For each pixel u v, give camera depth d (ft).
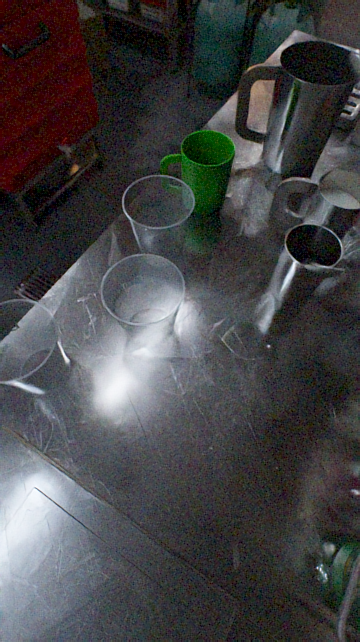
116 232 1.840
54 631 1.045
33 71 4.039
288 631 1.107
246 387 1.468
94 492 1.279
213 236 1.837
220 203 1.873
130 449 1.349
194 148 1.787
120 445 1.355
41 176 4.985
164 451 1.347
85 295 1.661
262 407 1.430
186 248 1.798
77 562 1.123
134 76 7.398
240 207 1.934
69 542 1.148
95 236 5.407
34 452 1.281
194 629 1.052
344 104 1.713
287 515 1.254
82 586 1.095
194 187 1.743
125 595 1.087
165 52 7.846
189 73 6.671
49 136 4.684
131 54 7.788
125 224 1.866
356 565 0.941
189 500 1.272
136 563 1.131
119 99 7.022
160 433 1.377
